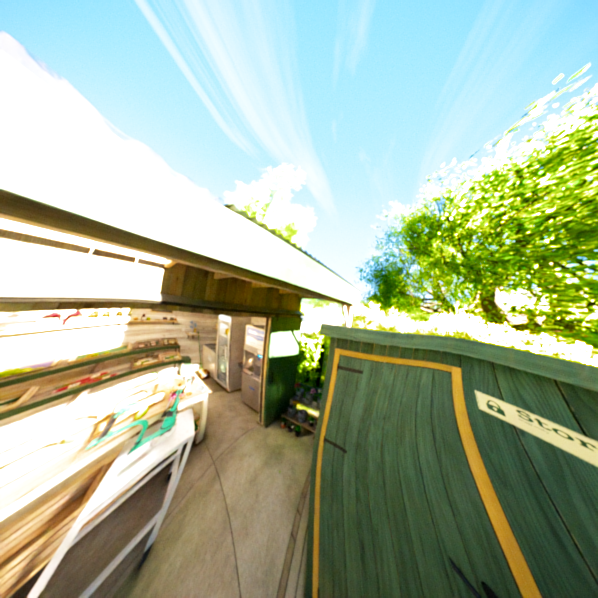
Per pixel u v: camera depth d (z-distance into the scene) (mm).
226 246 684
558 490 771
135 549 1411
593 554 758
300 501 1529
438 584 916
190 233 523
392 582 1000
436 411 918
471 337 2096
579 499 759
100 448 1327
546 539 787
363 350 1299
